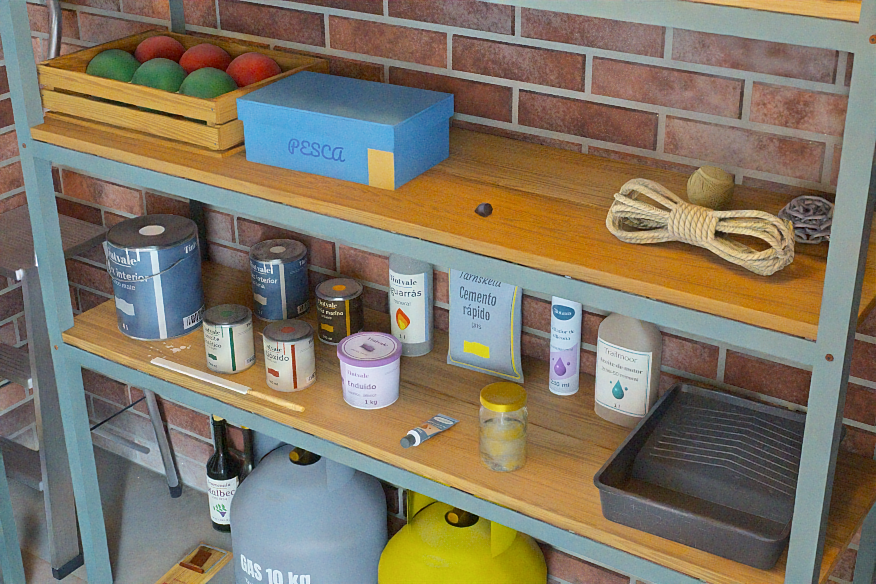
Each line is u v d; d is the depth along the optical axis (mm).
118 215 2796
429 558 2155
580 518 1833
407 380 2200
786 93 1832
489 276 1747
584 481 1917
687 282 1611
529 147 2082
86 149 2141
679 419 1990
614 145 2031
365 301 2459
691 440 1945
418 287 2217
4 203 2888
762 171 1897
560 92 2051
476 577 2135
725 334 1570
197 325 2379
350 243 2435
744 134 1890
